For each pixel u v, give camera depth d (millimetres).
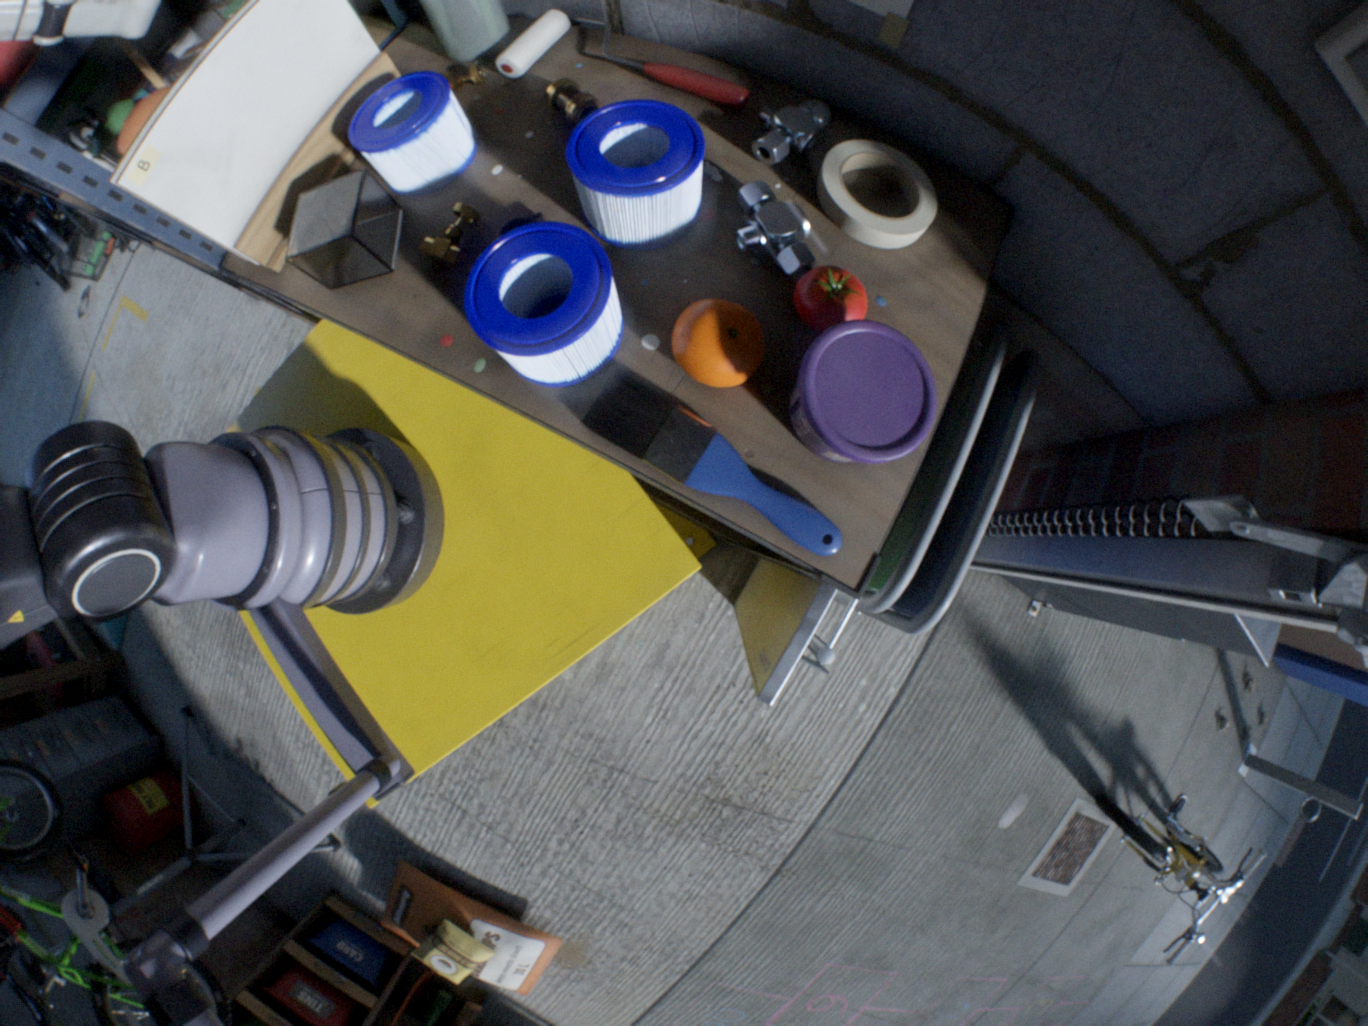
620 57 361
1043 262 410
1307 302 154
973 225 371
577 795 1325
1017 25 181
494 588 517
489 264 309
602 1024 1359
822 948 1313
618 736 1314
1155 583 443
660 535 508
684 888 1323
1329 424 185
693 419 373
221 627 1366
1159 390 429
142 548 186
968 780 1277
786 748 1297
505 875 1345
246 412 526
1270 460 271
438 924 1243
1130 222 276
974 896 1287
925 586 535
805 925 1312
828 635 1283
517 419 511
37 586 129
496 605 518
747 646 736
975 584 1262
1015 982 1289
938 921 1294
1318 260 116
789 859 1306
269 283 402
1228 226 185
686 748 1308
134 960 89
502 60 355
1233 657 1207
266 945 1201
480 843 1345
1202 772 1226
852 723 1288
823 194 364
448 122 328
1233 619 458
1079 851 1260
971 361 532
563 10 364
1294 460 235
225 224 318
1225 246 203
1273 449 268
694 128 299
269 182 335
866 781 1291
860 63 309
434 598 520
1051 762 1263
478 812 1341
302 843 205
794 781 1299
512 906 1349
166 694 1396
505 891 1348
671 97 379
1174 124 155
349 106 347
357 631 526
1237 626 461
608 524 510
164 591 230
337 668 347
